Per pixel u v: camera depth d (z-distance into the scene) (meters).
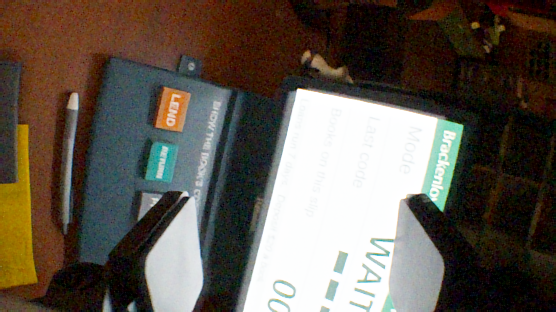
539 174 1.452
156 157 0.350
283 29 0.486
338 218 0.341
